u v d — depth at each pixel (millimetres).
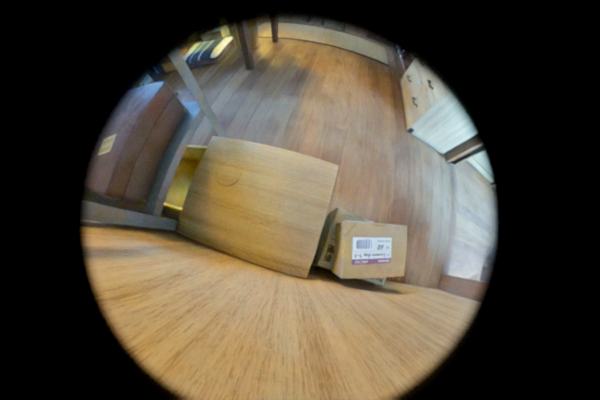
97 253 108
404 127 916
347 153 880
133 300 88
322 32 1059
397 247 432
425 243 834
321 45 1018
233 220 437
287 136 886
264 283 294
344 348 126
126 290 93
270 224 437
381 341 143
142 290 109
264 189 446
